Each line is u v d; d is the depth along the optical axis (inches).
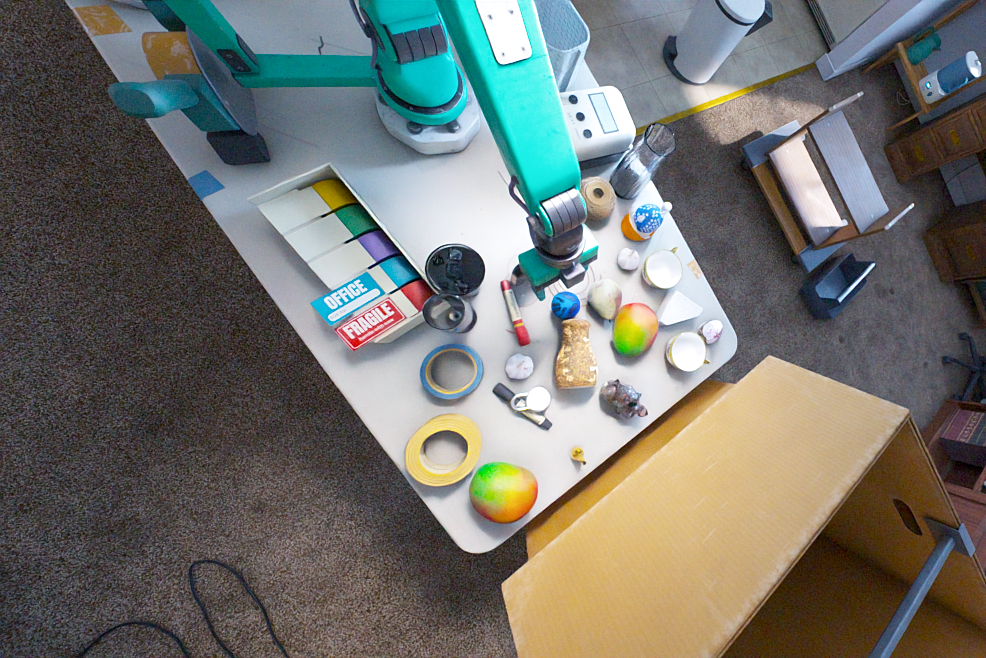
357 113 24.94
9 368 34.50
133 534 37.26
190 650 38.14
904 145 93.98
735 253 73.86
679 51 68.30
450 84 22.65
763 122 80.45
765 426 23.09
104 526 36.31
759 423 23.46
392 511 46.93
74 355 36.56
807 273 81.85
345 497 45.01
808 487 18.77
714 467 21.74
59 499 35.14
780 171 72.09
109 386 37.43
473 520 25.69
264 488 42.05
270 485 42.16
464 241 27.08
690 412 35.52
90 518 35.91
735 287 73.18
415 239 25.77
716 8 58.06
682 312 32.22
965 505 67.63
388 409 24.22
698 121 73.34
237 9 22.62
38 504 34.46
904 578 29.95
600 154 29.45
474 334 26.81
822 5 86.05
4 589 33.06
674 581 17.05
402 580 46.64
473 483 24.07
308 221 21.42
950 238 96.72
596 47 65.00
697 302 35.07
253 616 40.41
